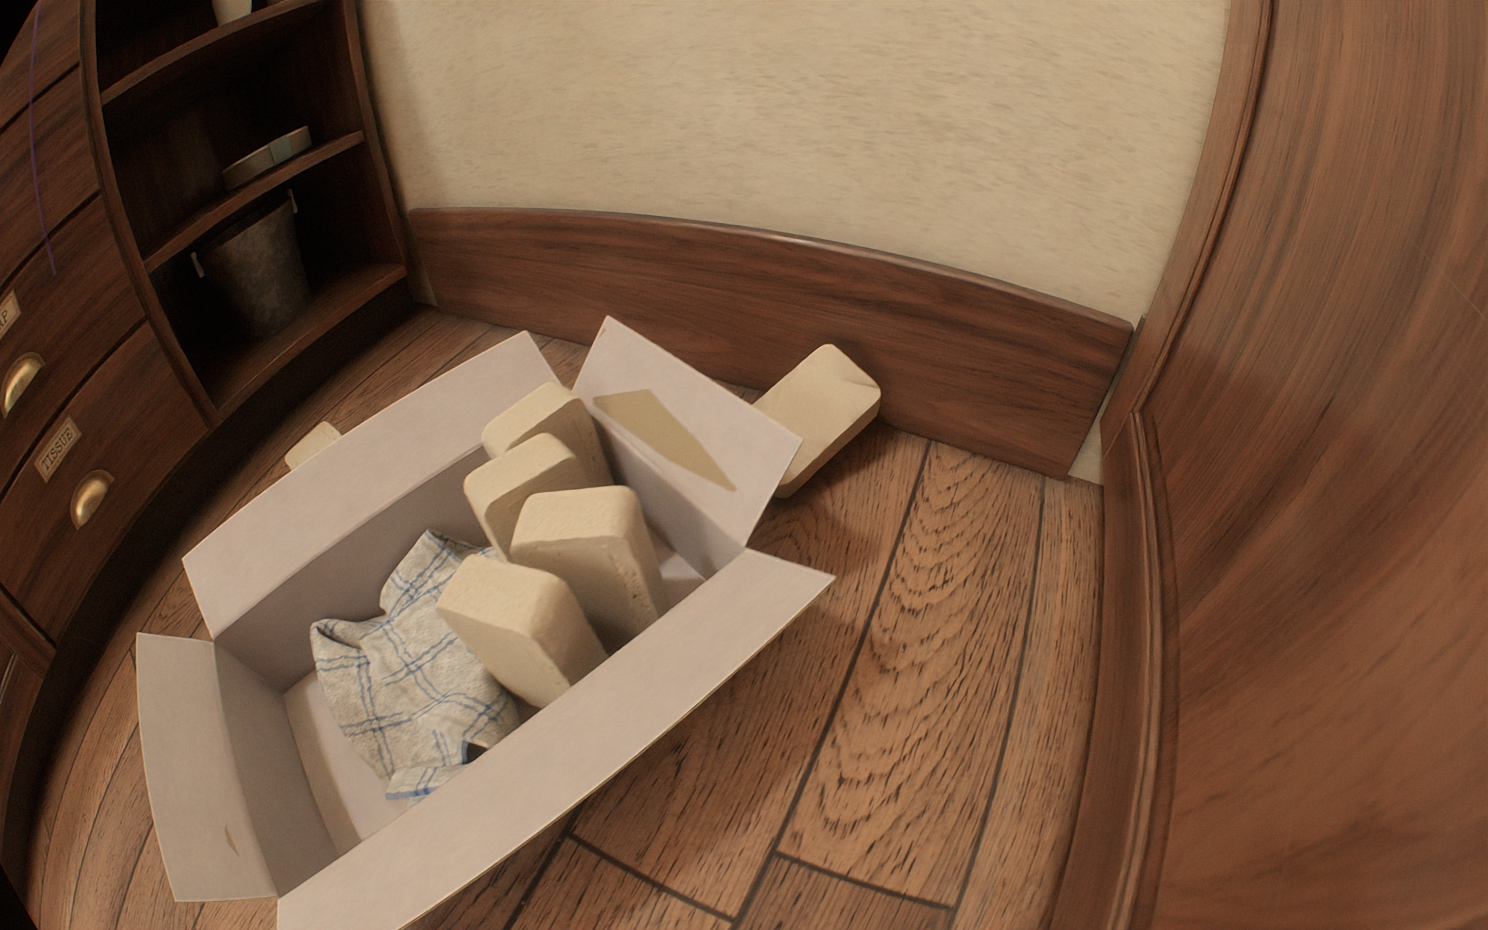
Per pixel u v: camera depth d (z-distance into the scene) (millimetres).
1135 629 260
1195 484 239
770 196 479
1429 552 64
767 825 314
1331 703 89
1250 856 91
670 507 418
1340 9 68
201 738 186
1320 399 134
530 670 299
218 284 491
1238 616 163
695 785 334
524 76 464
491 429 377
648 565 355
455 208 633
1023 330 446
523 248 627
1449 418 60
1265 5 133
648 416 408
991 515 506
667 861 293
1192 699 175
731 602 301
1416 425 76
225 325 669
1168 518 275
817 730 365
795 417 504
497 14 410
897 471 548
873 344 527
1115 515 355
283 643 323
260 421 576
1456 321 55
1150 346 354
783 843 305
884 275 471
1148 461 331
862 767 344
